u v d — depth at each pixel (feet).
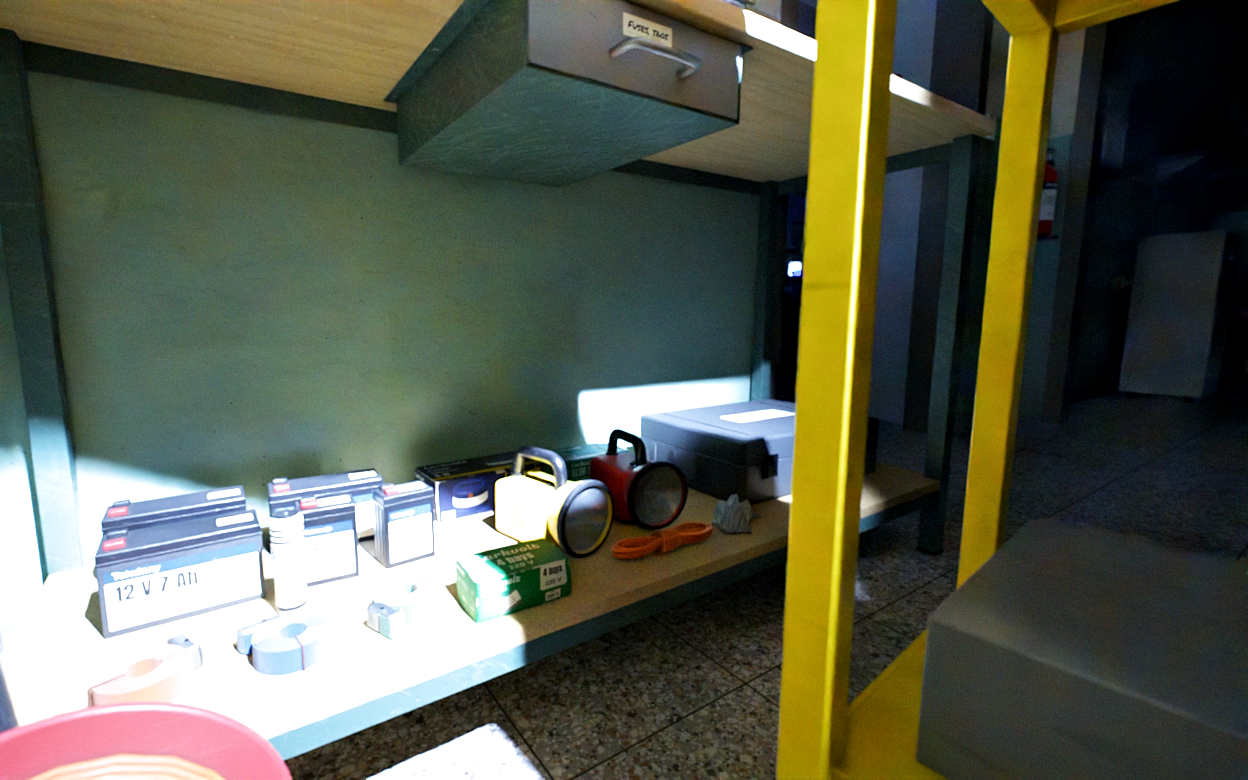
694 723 2.243
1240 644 1.023
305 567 2.260
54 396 2.334
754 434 3.317
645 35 1.987
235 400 2.823
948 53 6.887
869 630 2.894
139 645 1.889
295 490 2.555
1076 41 7.636
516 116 2.203
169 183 2.580
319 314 2.993
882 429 7.739
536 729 2.210
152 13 2.032
